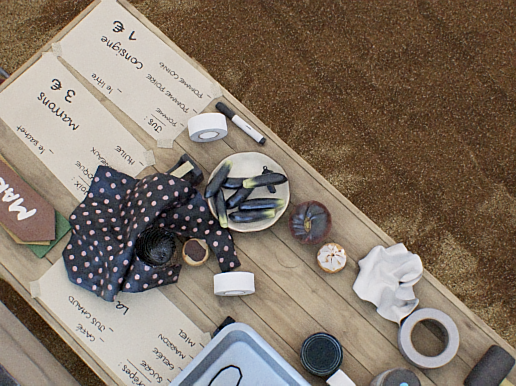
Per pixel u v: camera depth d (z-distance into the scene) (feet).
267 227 5.562
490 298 8.006
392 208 8.267
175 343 5.472
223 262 5.560
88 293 5.572
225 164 5.663
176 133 5.881
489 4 8.877
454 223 8.216
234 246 5.651
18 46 8.810
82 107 5.944
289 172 5.794
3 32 8.858
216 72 8.698
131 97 5.961
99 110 5.936
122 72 6.015
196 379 5.388
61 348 7.926
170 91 5.970
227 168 5.646
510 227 8.198
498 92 8.596
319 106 8.578
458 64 8.689
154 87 5.980
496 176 8.345
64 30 6.117
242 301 5.546
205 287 5.576
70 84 5.994
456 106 8.559
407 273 5.553
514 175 8.346
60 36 6.104
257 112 8.568
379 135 8.482
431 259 8.119
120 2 6.176
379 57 8.722
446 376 5.394
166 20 8.873
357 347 5.453
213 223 5.643
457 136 8.468
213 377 5.387
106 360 5.447
